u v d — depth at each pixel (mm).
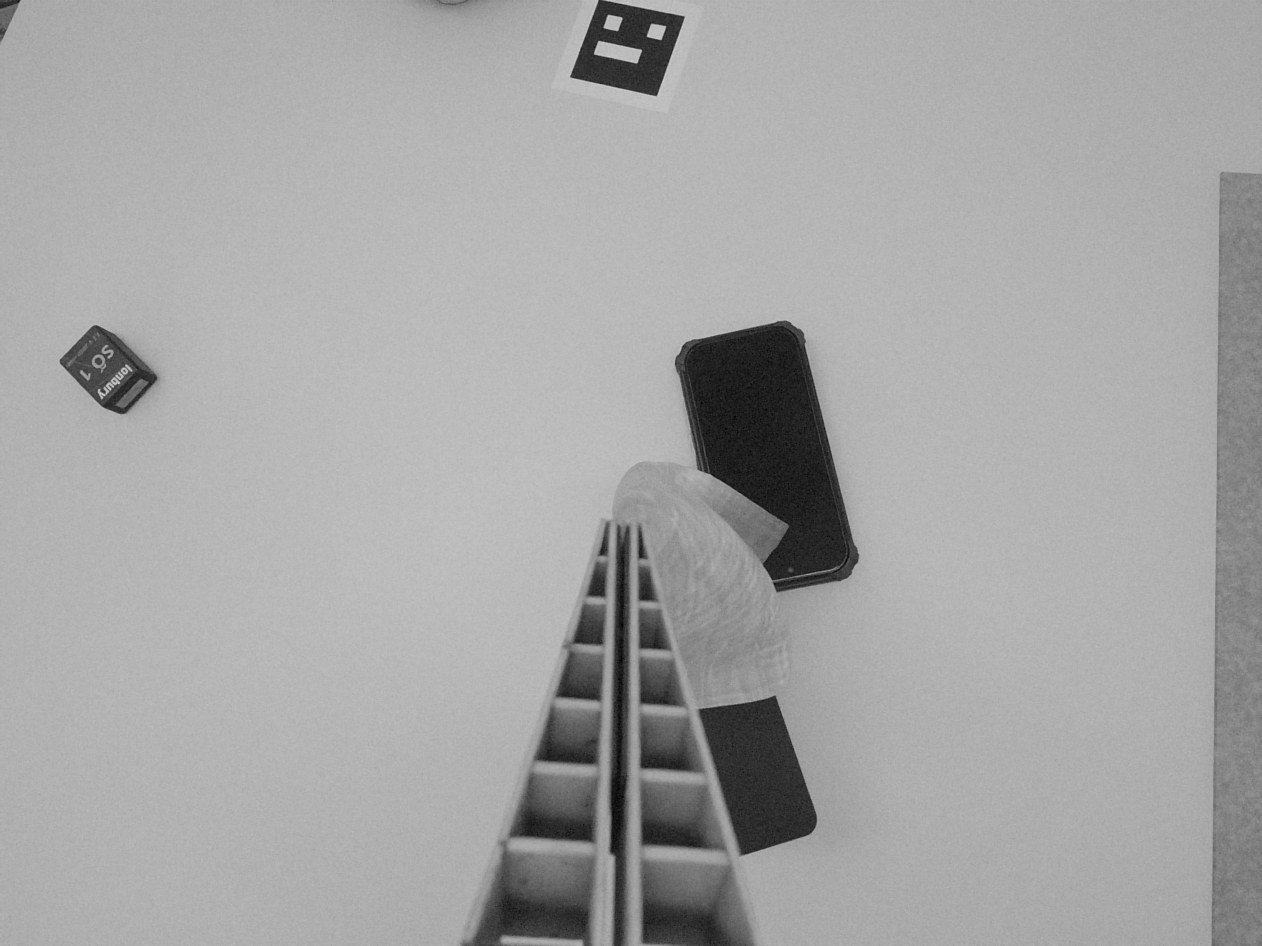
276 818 502
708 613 303
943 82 544
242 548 539
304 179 588
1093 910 441
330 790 502
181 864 504
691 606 284
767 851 466
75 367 556
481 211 566
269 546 537
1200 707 454
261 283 576
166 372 571
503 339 546
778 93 557
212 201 594
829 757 472
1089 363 497
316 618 524
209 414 561
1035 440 492
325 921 487
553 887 125
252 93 608
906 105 544
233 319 573
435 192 574
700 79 566
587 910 127
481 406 539
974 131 535
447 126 583
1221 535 467
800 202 540
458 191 572
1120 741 455
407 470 536
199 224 591
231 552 540
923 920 450
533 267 554
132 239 596
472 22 597
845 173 540
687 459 515
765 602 351
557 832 140
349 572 527
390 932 481
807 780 471
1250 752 444
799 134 549
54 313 591
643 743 146
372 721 507
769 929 458
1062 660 467
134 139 613
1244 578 461
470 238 563
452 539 523
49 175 615
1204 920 434
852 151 542
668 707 142
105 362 554
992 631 474
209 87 614
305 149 593
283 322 568
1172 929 435
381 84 596
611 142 565
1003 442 494
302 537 536
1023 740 461
